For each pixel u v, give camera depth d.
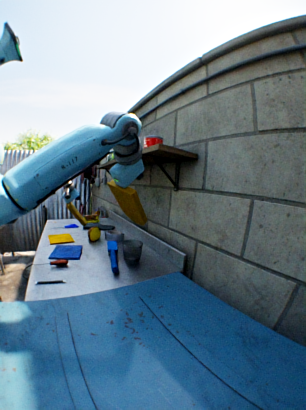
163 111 0.775
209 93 0.505
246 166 0.425
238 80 0.388
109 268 0.589
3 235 1.780
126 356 0.204
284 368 0.131
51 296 0.367
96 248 0.762
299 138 0.274
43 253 0.613
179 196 0.700
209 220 0.561
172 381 0.157
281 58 0.235
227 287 0.482
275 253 0.351
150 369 0.181
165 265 0.656
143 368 0.182
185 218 0.670
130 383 0.150
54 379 0.123
